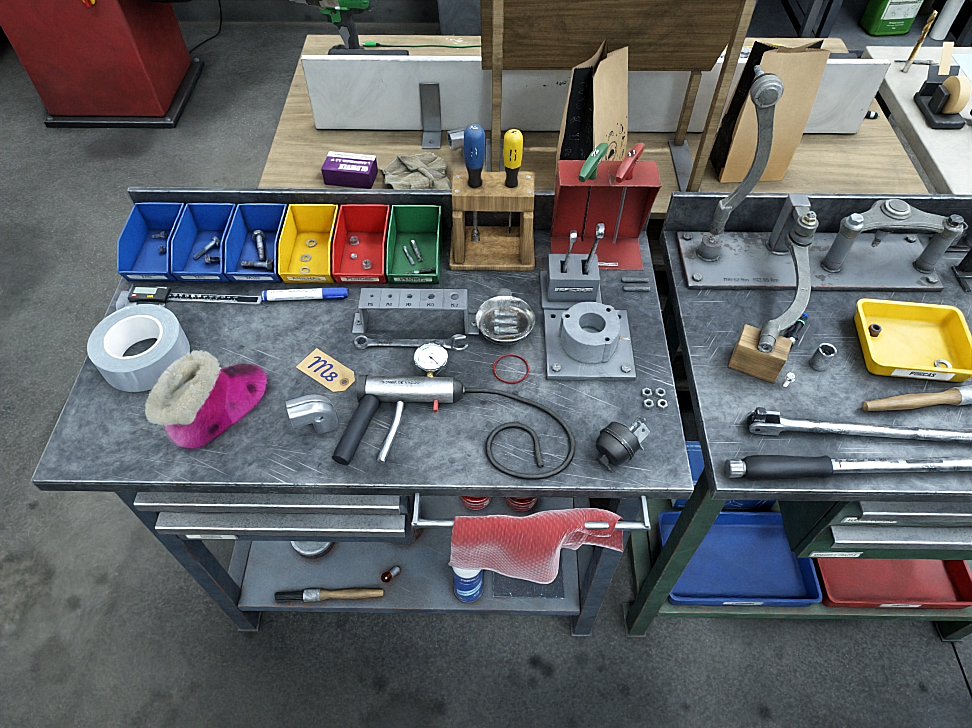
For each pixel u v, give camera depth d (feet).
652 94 4.868
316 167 4.886
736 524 5.445
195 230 4.042
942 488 3.104
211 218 4.014
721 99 4.098
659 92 4.855
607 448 3.064
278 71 10.420
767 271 3.866
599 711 5.187
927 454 3.208
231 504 3.535
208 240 4.045
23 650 5.450
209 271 3.894
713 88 4.825
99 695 5.254
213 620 5.587
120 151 9.255
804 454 3.208
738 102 4.482
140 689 5.279
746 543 5.366
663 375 3.478
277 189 3.934
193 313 3.725
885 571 5.233
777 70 4.170
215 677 5.330
